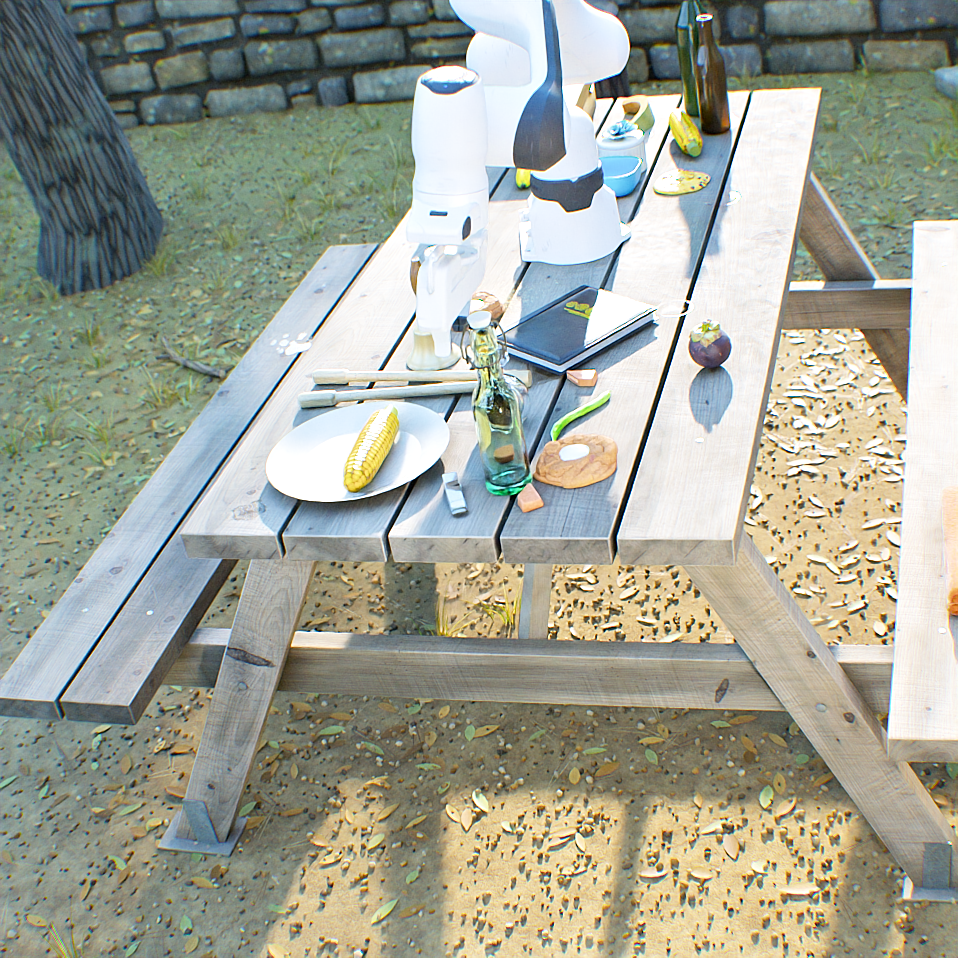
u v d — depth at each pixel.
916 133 4.804
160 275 4.794
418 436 2.113
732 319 2.269
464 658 2.272
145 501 2.714
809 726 2.128
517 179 2.841
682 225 2.589
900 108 5.021
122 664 2.309
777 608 2.033
